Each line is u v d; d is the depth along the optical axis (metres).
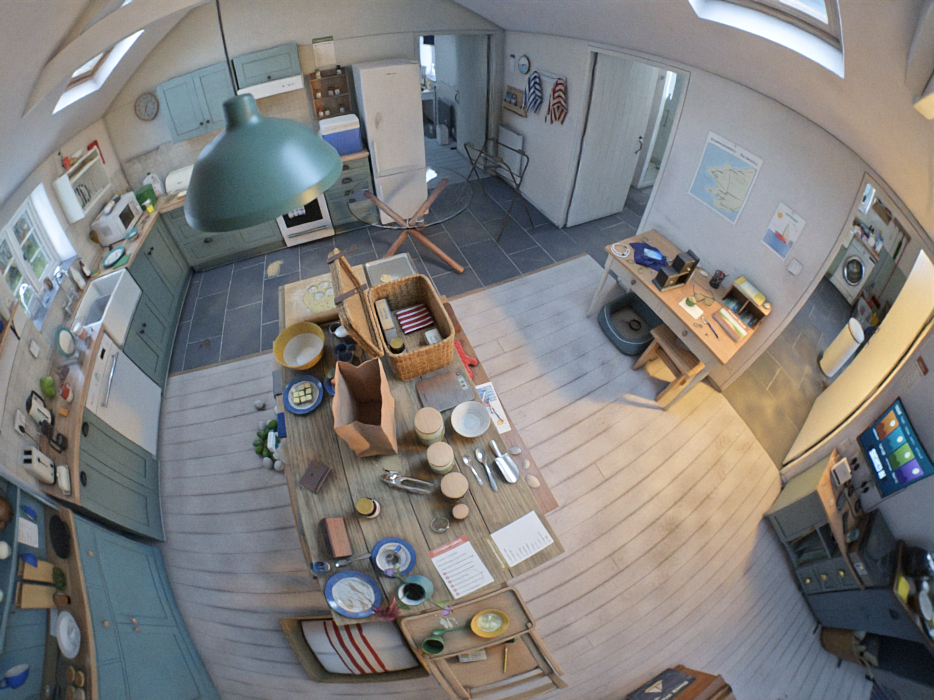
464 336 1.906
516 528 0.867
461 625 0.580
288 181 0.506
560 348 2.305
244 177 0.469
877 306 1.609
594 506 1.400
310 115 3.086
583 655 0.599
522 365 2.212
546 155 3.345
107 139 2.096
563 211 3.351
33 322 0.945
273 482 1.519
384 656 0.666
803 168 1.023
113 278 1.711
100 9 0.583
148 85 2.106
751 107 1.236
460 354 1.777
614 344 2.292
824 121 0.765
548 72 2.850
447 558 0.791
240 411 1.876
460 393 1.299
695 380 1.527
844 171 0.750
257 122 0.515
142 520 0.866
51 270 1.320
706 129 1.590
